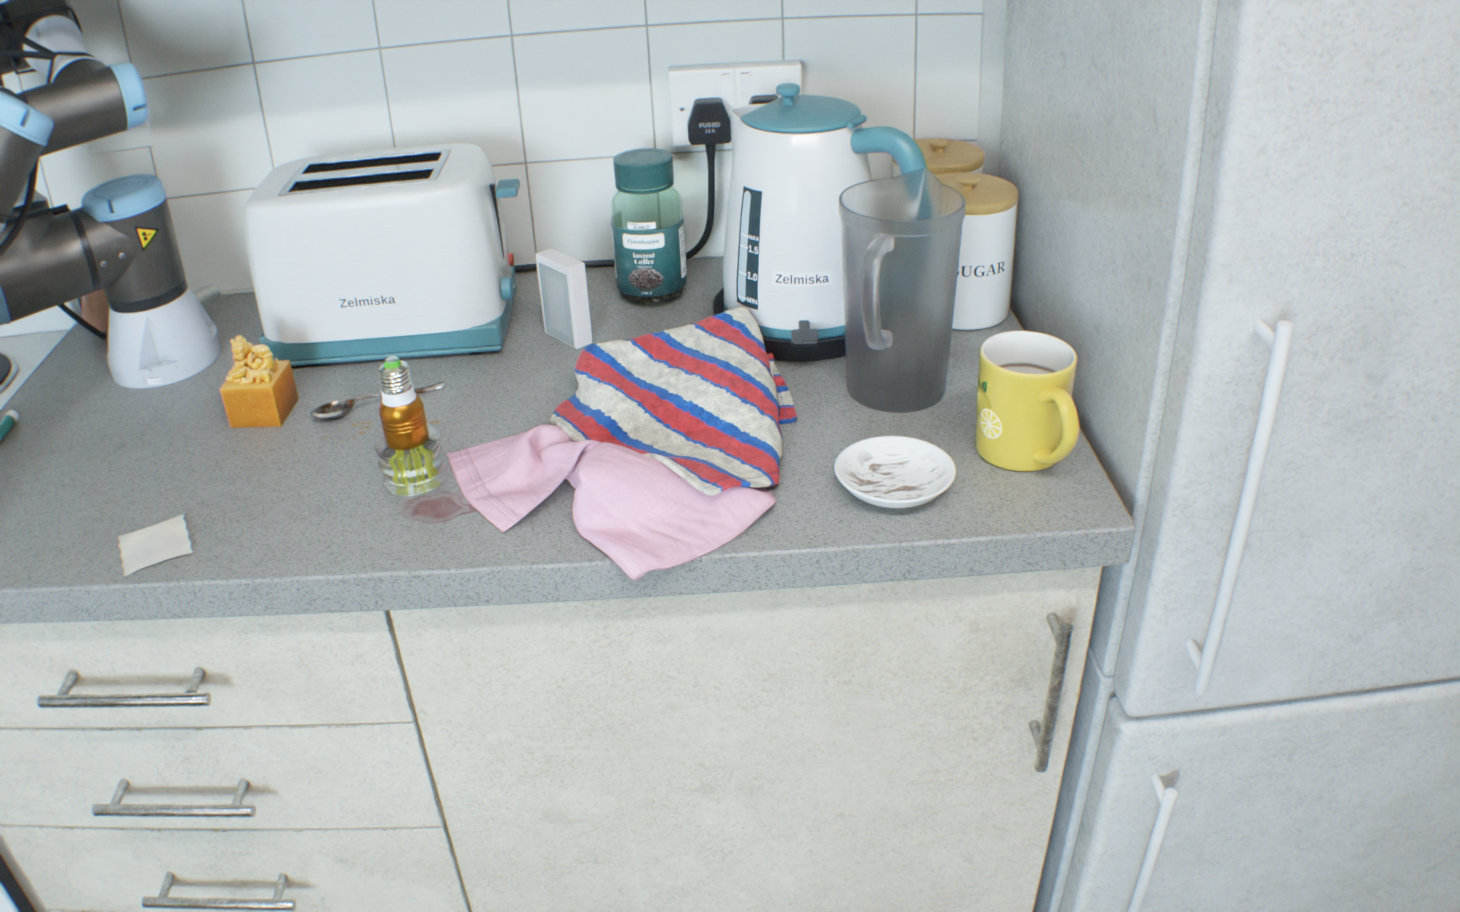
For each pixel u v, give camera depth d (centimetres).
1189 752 105.6
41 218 111.1
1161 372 91.4
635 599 97.9
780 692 104.0
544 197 138.4
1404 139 74.5
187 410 117.6
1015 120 125.7
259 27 125.7
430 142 134.2
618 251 129.1
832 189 112.5
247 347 112.1
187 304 123.3
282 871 115.7
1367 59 71.5
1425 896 122.3
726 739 106.9
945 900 121.3
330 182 119.4
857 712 105.7
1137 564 98.3
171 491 104.7
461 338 122.2
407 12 126.0
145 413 117.6
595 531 94.8
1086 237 106.0
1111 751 106.5
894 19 128.5
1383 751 107.7
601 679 102.5
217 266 141.0
